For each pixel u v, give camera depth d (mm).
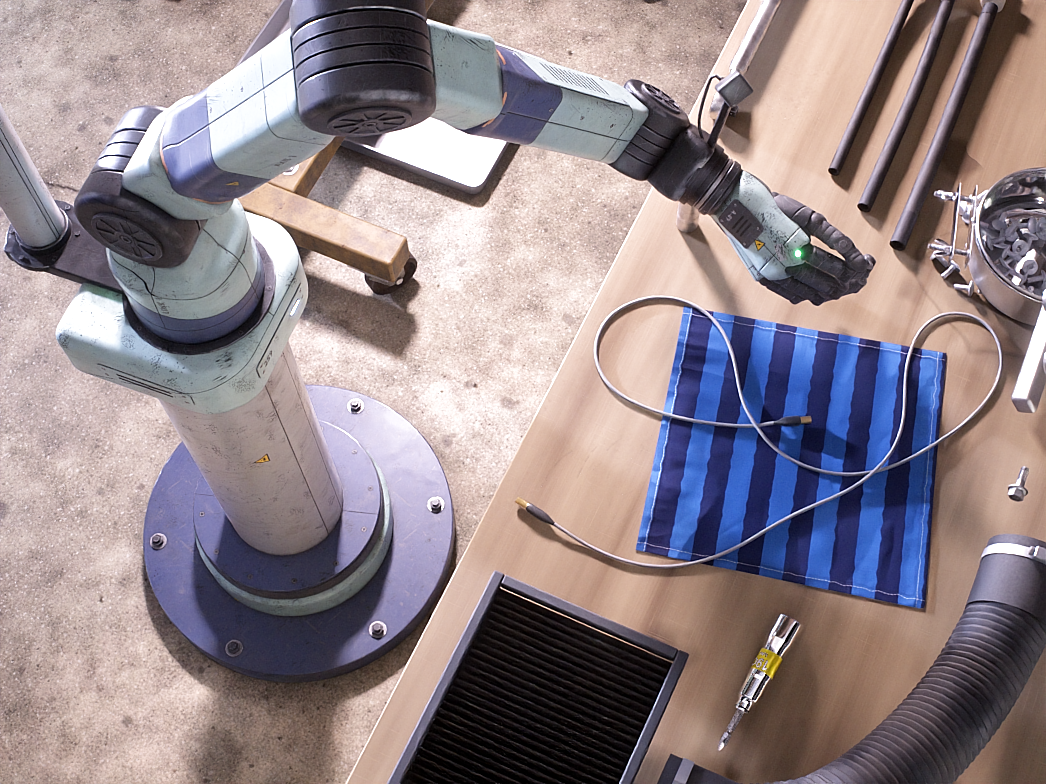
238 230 1422
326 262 2443
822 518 1310
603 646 1206
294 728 2096
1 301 2424
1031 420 1349
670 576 1290
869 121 1504
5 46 2672
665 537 1305
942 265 1426
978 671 1147
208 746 2086
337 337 2379
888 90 1522
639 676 1185
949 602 1273
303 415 1784
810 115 1509
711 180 1325
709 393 1368
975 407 1357
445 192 2500
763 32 1534
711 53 2623
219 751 2083
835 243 1307
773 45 1551
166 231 1286
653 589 1285
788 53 1545
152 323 1455
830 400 1362
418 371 2348
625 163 1329
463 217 2476
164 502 2206
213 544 2075
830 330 1396
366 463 2126
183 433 1713
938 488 1321
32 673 2138
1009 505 1312
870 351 1383
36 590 2196
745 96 1271
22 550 2225
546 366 2348
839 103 1515
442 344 2369
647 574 1292
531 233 2459
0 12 2710
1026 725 1223
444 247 2451
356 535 2077
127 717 2107
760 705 1237
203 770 2071
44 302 2421
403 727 1235
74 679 2133
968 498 1316
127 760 2078
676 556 1297
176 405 1617
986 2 1555
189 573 2155
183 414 1637
